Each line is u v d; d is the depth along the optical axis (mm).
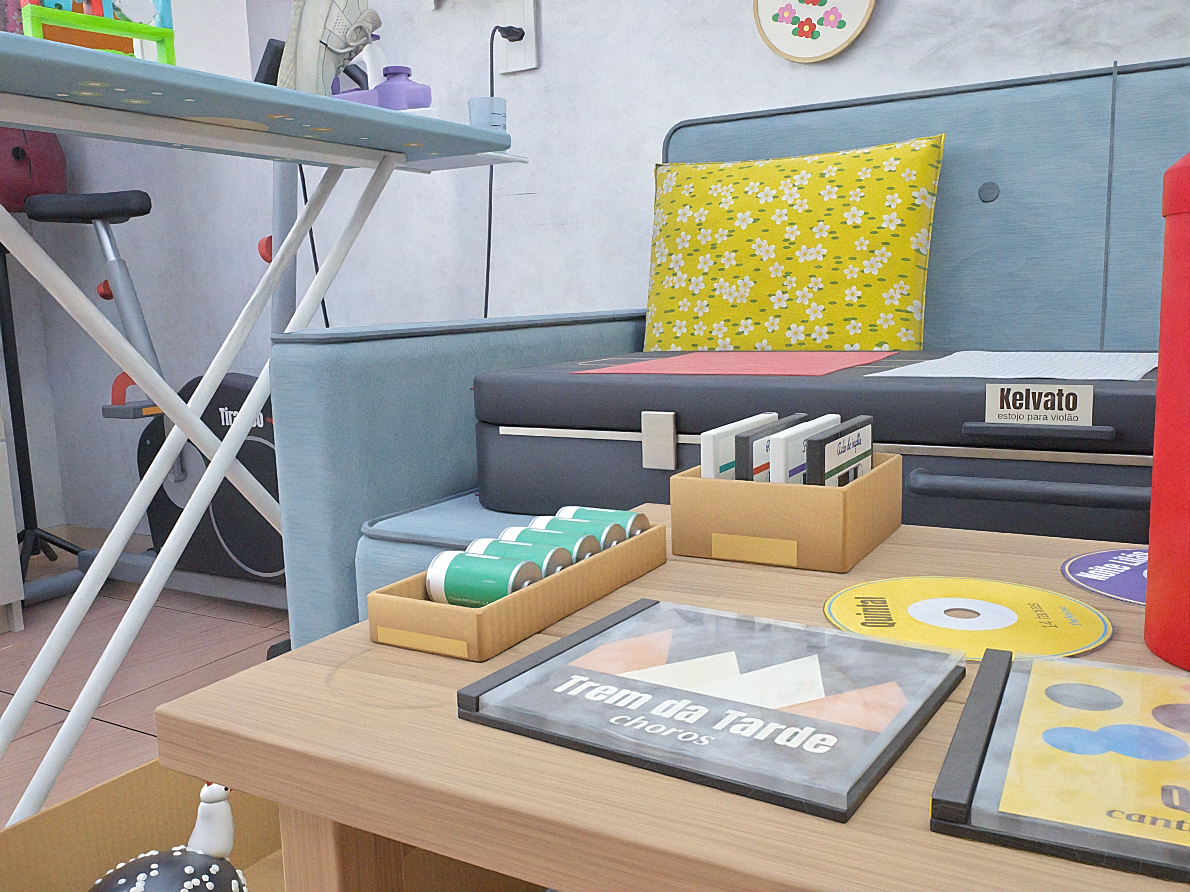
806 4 1524
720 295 1329
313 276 2125
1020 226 1254
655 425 873
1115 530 711
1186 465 370
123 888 602
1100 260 1213
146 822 683
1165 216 385
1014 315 1265
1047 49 1386
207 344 2319
